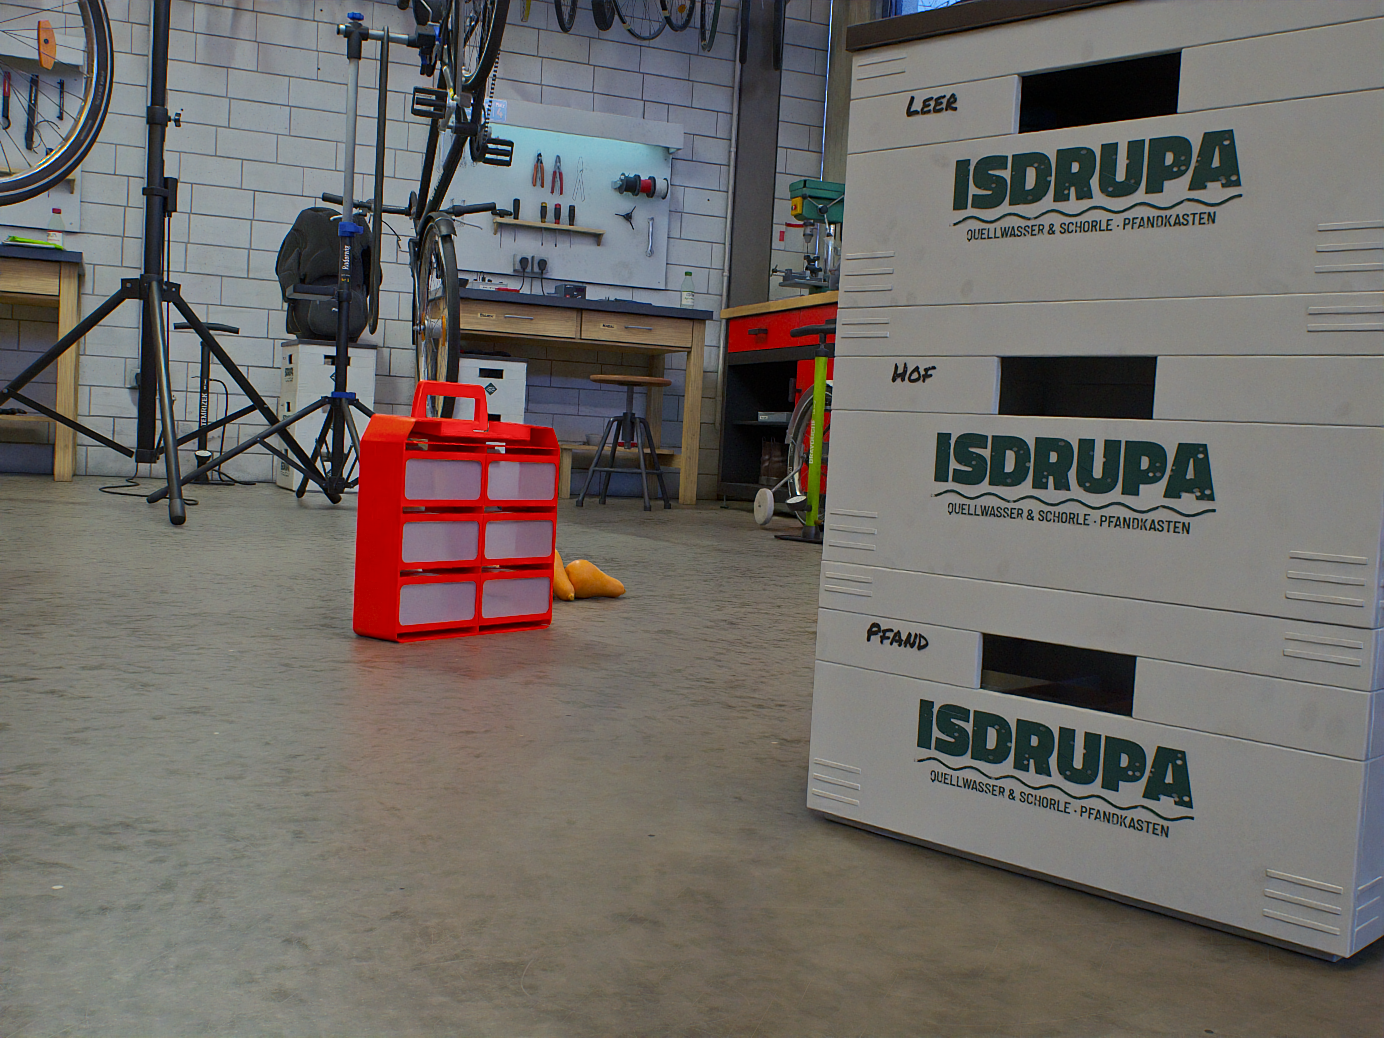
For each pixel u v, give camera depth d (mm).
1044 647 1273
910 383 1022
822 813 1105
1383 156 800
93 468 5934
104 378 5925
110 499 4464
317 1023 669
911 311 1021
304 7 6115
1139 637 901
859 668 1053
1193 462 875
